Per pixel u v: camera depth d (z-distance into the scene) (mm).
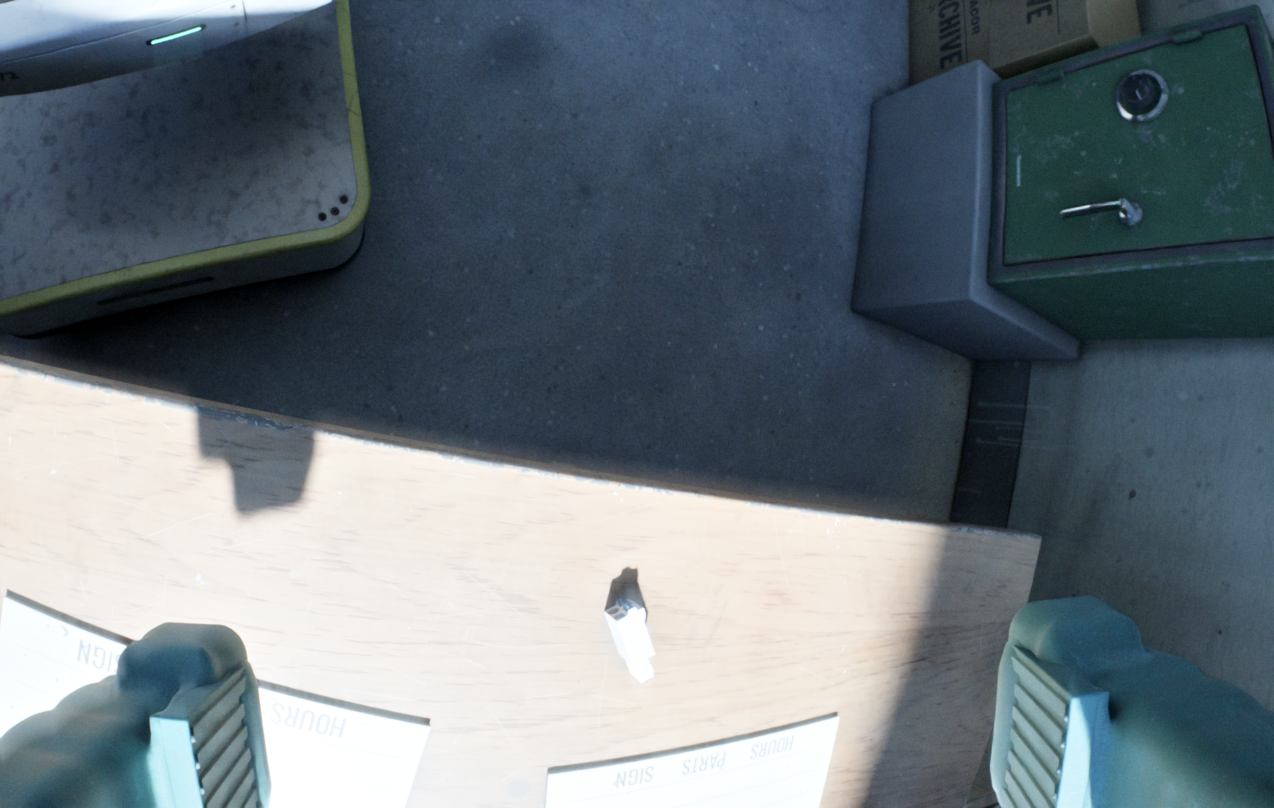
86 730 77
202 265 544
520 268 964
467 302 933
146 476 161
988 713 342
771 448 1175
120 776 74
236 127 545
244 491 174
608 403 1034
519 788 213
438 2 885
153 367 750
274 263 636
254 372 810
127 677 100
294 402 835
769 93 1151
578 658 221
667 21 1053
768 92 1150
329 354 853
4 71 276
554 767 219
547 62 965
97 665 151
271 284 741
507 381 963
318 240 589
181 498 166
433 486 198
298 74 566
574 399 1009
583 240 1005
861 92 1258
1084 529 1086
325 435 184
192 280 600
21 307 463
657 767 235
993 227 987
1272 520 725
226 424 171
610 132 1016
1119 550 1004
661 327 1069
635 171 1038
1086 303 931
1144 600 928
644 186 1046
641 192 1044
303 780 179
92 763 70
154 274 523
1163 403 972
